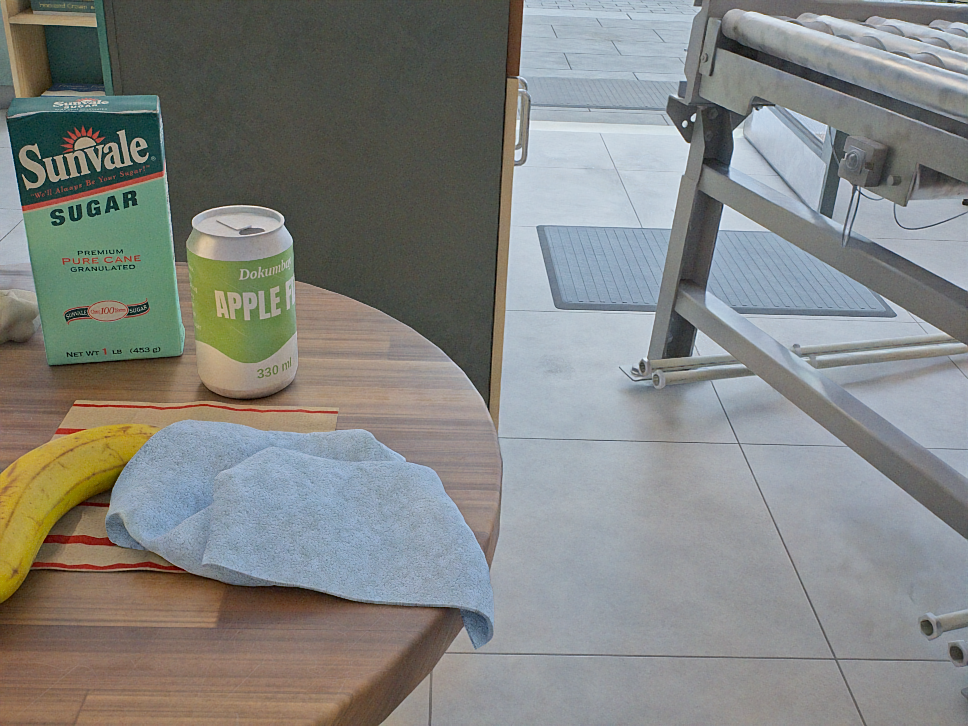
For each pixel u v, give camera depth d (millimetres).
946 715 1472
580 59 5322
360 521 559
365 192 1528
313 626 506
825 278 2861
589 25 6199
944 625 1521
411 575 536
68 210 673
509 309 2608
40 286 693
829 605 1669
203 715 454
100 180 671
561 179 3557
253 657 486
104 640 491
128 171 673
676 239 2154
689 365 2235
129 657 482
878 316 2667
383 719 493
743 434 2125
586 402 2212
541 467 1984
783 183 3630
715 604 1659
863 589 1708
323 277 1589
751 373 2234
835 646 1586
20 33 3641
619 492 1922
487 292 1608
